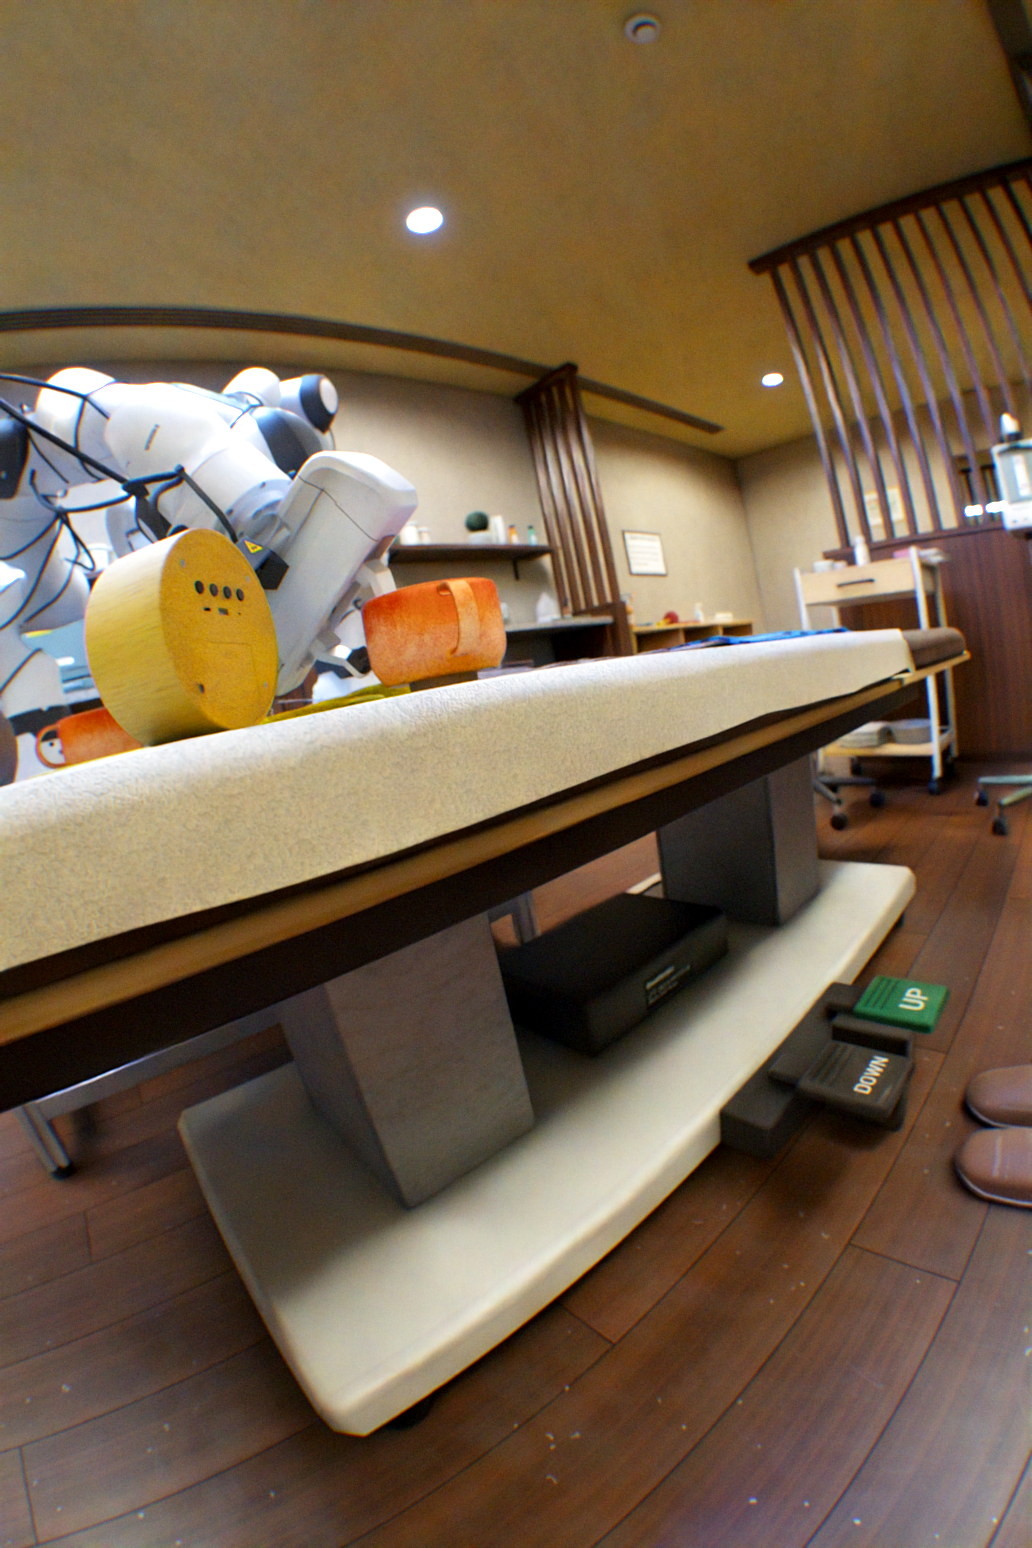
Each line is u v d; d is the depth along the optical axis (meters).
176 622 0.238
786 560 5.098
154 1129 0.781
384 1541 0.228
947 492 3.841
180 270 1.492
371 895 0.238
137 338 1.783
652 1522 0.235
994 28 0.500
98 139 0.766
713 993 0.800
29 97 0.505
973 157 1.114
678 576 4.514
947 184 1.302
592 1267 0.500
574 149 1.334
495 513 3.326
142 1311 0.437
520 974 0.788
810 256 1.864
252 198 1.267
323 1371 0.318
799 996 0.741
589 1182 0.505
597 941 0.847
